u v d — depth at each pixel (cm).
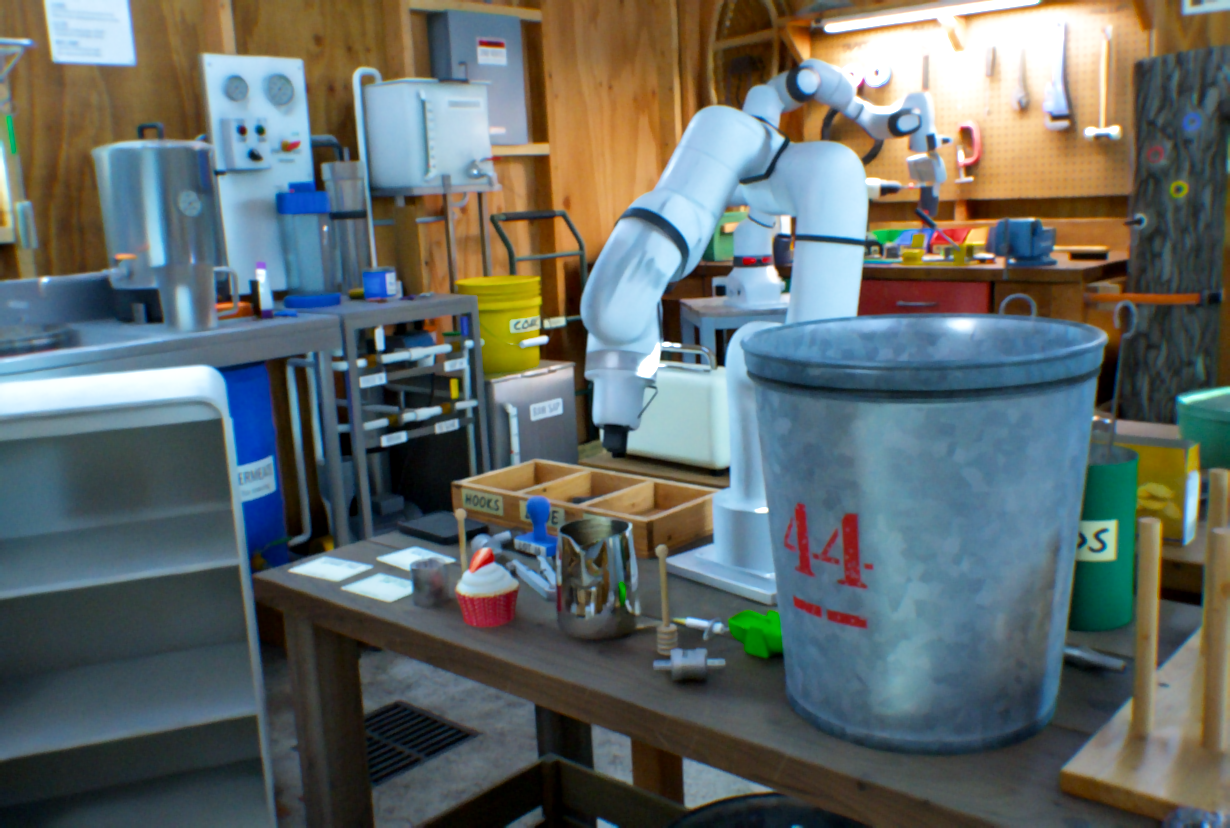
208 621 232.9
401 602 134.7
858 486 89.7
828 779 92.7
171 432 224.6
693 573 136.8
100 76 309.0
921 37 401.7
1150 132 303.7
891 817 89.3
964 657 91.5
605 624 119.4
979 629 90.9
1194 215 304.3
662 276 119.4
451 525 160.5
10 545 213.0
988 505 88.1
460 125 351.8
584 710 110.4
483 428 329.9
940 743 93.4
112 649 227.7
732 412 134.7
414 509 333.8
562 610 120.9
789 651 101.6
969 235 386.9
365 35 369.3
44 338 247.2
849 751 94.9
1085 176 373.8
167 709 205.0
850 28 418.6
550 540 148.6
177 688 213.7
